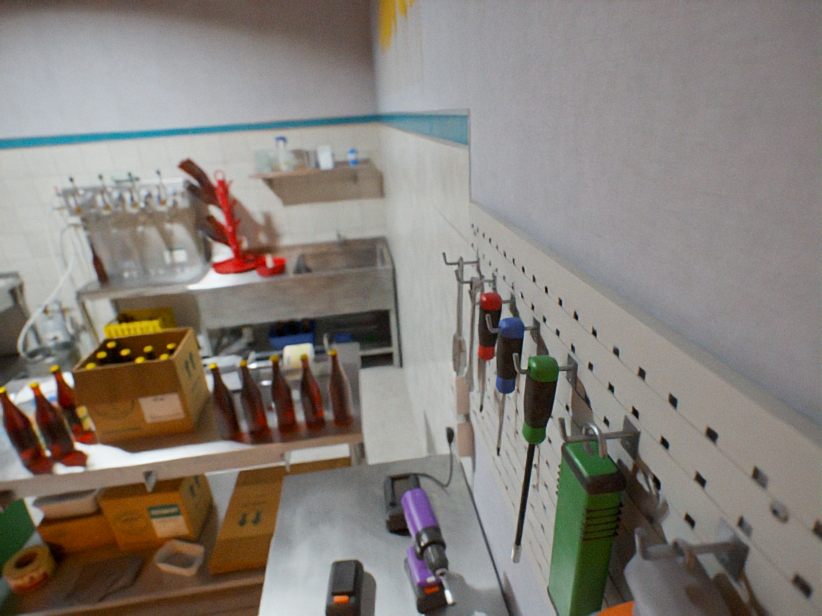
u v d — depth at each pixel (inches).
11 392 77.68
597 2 16.74
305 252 148.13
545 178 22.88
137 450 62.44
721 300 12.41
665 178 14.11
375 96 136.08
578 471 15.15
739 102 11.18
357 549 45.23
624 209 16.44
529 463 20.83
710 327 12.92
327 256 148.93
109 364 68.53
